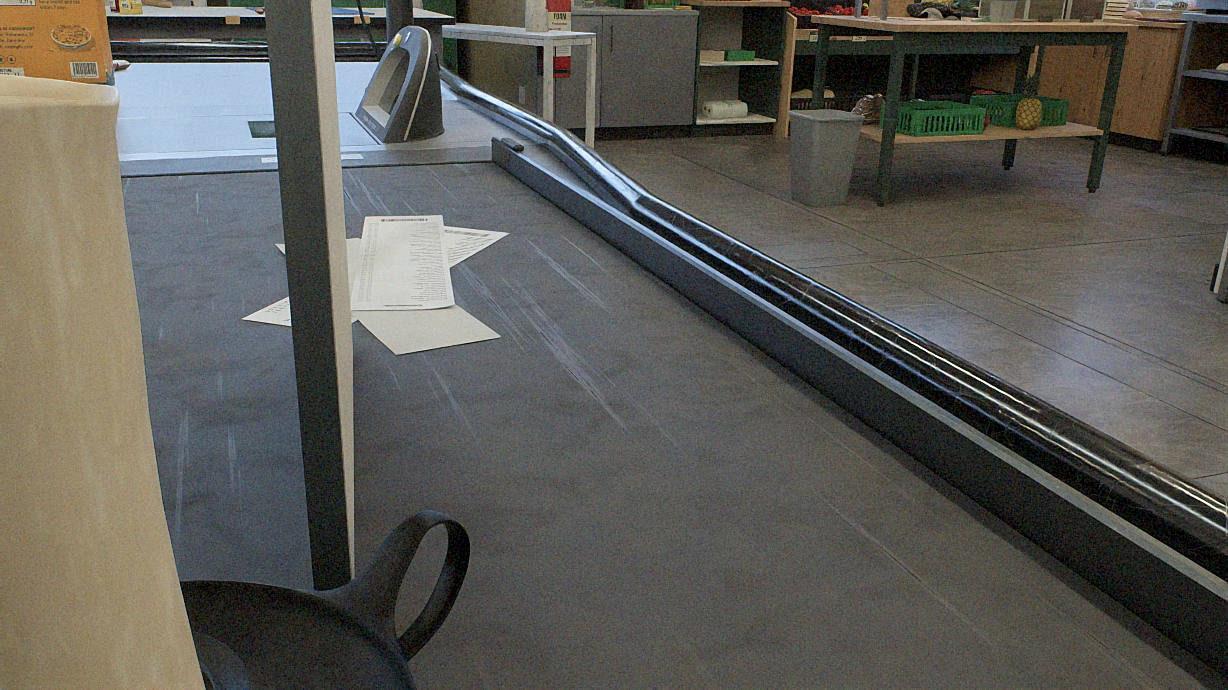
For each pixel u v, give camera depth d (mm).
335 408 303
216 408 495
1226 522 367
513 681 312
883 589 363
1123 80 6741
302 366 296
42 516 178
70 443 178
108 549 187
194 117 1381
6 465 173
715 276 639
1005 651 331
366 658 262
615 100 6517
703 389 531
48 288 169
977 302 3554
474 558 376
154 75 1931
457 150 1186
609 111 6527
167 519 397
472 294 673
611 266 742
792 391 531
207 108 1464
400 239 797
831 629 340
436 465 444
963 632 340
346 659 264
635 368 556
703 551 384
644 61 6498
